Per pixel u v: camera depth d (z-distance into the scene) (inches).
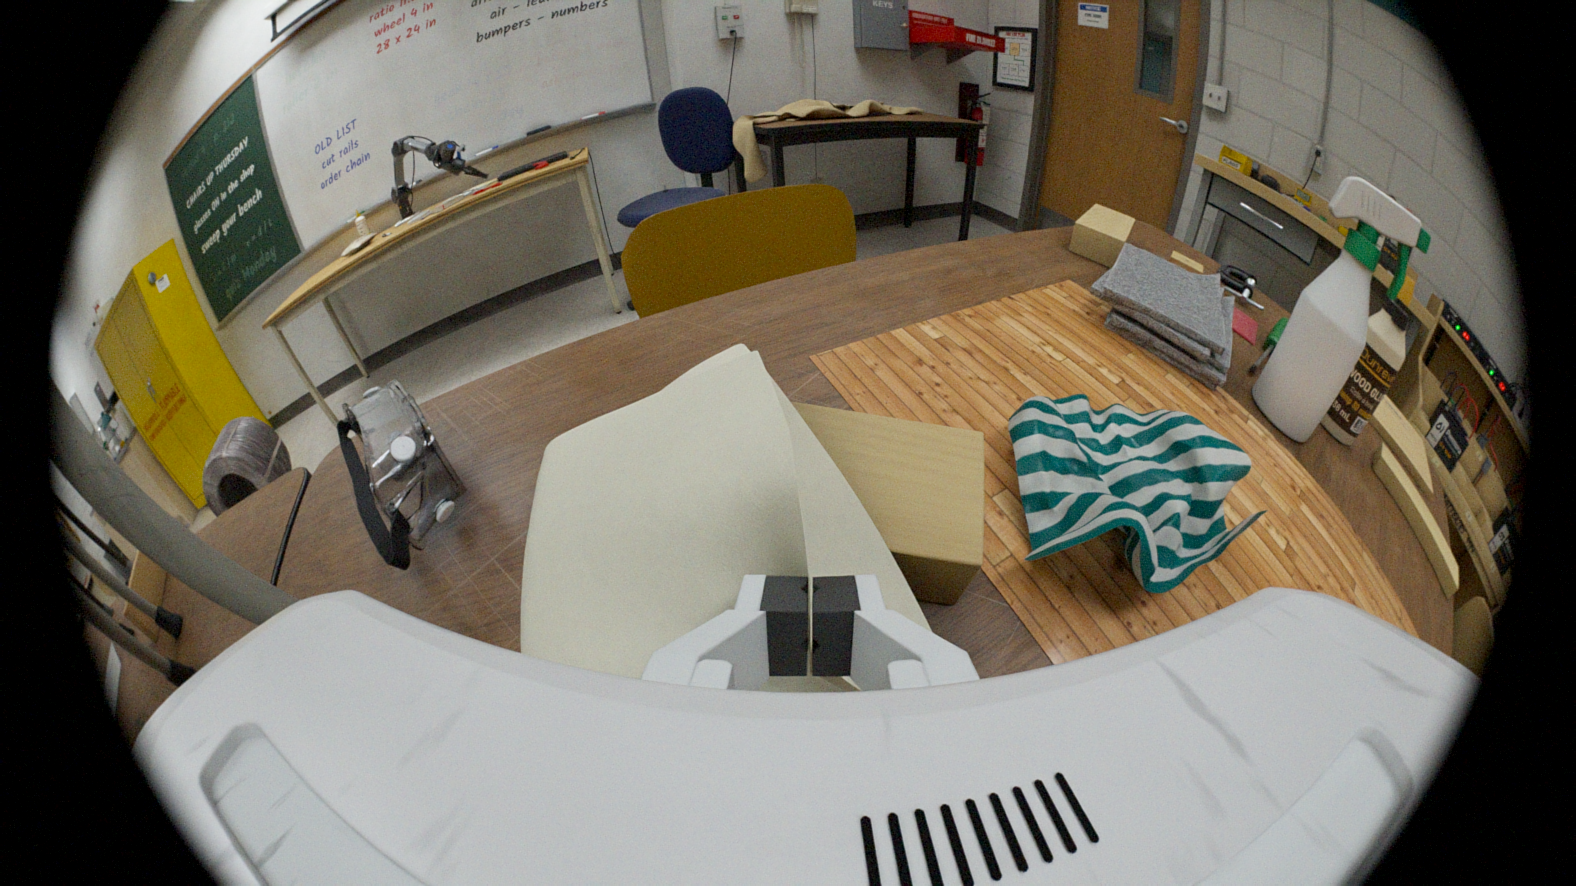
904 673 2.20
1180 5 30.15
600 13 52.58
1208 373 8.98
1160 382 9.56
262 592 2.11
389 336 70.05
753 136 57.18
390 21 31.27
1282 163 28.57
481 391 11.14
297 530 6.97
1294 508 5.67
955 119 66.32
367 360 69.32
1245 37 21.69
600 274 88.46
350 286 58.36
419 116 47.93
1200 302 9.95
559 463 7.10
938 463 6.38
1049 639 5.40
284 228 40.47
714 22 55.20
